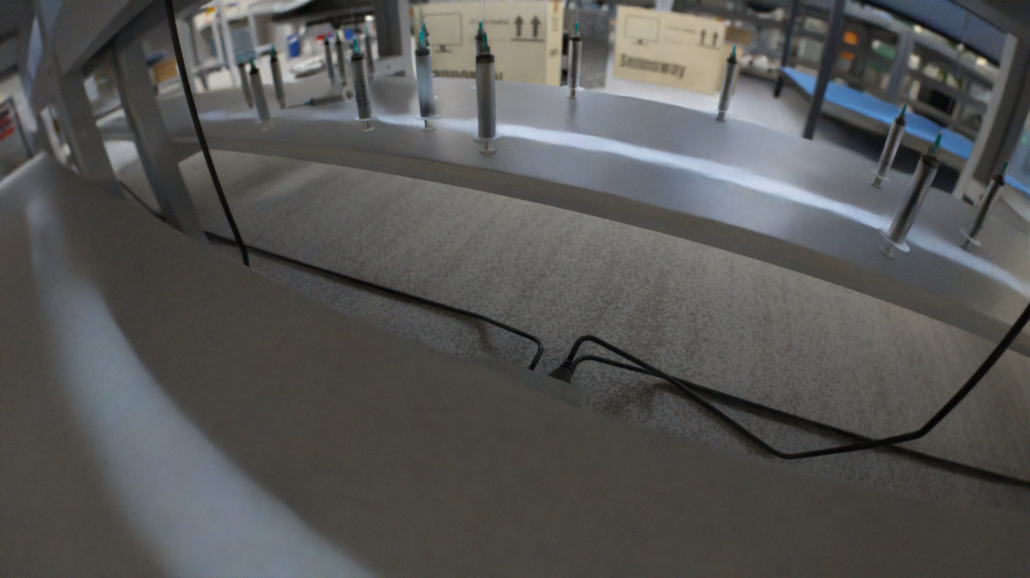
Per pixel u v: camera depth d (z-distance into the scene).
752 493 0.124
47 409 0.120
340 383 0.163
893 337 0.562
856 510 0.111
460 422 0.151
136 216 0.298
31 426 0.108
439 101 0.535
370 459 0.136
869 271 0.239
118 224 0.287
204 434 0.134
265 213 0.869
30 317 0.174
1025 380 0.432
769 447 0.418
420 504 0.124
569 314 0.613
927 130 1.305
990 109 0.505
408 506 0.123
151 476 0.113
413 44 3.928
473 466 0.137
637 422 0.465
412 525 0.118
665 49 1.962
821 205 0.315
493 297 0.640
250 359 0.169
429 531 0.117
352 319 0.194
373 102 0.552
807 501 0.118
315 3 1.090
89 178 0.437
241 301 0.202
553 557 0.111
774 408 0.470
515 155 0.363
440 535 0.116
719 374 0.520
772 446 0.426
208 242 0.773
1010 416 0.381
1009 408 0.394
